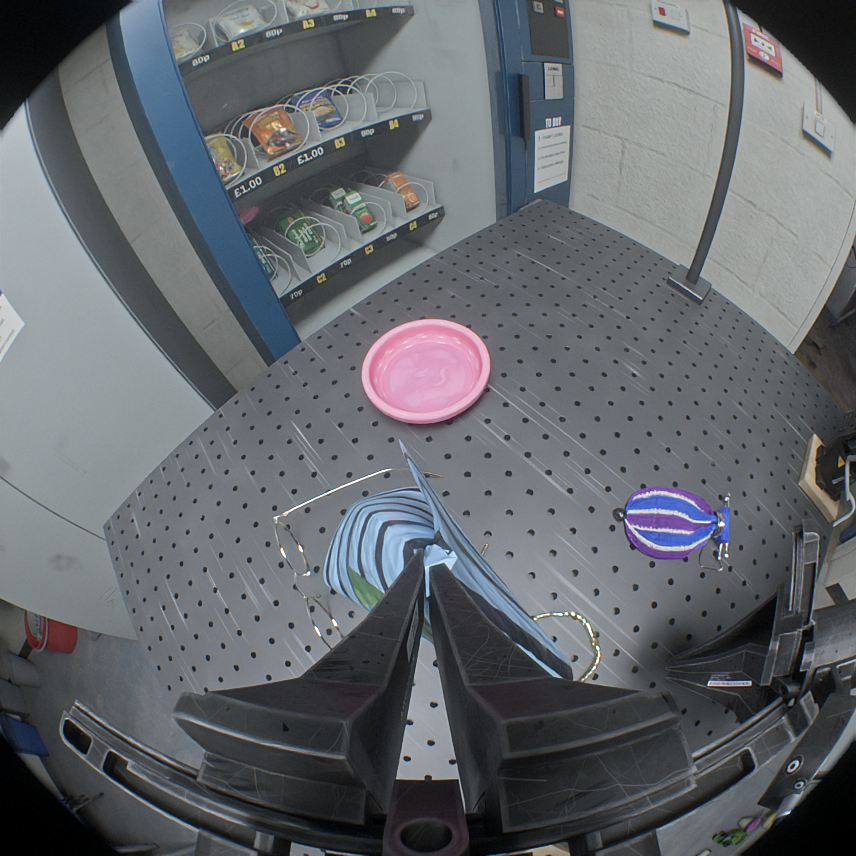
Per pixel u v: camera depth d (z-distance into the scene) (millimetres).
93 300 365
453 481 328
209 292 1053
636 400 345
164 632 275
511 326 410
